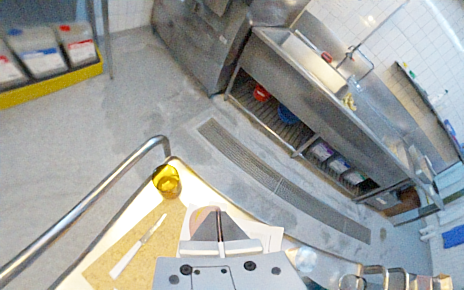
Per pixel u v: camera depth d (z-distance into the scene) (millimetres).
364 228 1827
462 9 1139
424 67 1619
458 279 1490
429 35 1416
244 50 1157
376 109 2004
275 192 1488
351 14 1480
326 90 1238
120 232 118
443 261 1998
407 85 1779
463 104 1717
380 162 1521
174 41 1021
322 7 1486
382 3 1351
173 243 215
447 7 1187
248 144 1458
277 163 1581
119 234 113
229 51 1038
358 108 1909
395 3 1321
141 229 167
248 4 812
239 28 920
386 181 1652
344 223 1707
